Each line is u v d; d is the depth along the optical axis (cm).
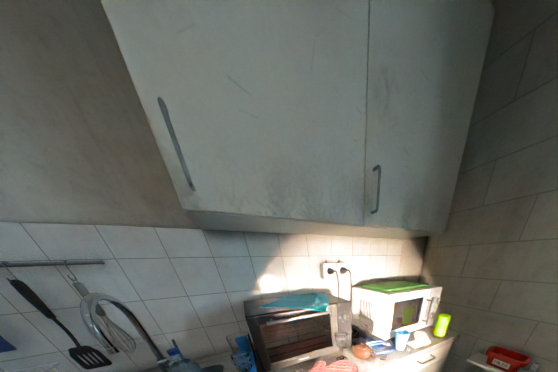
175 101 34.8
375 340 95.6
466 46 58.7
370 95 51.0
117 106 46.9
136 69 31.2
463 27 55.7
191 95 35.5
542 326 90.3
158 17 30.1
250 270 79.6
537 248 84.2
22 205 45.9
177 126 36.2
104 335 43.7
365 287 100.4
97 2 39.8
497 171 88.6
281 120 43.8
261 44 37.1
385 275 123.3
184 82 34.4
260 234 75.7
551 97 69.0
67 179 47.7
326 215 59.1
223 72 36.2
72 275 54.6
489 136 87.4
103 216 53.5
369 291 92.6
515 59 73.7
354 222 65.2
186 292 71.1
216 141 39.9
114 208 53.9
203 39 33.3
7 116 40.1
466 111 69.3
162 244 62.0
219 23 33.5
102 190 51.4
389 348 87.2
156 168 54.8
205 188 42.2
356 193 61.1
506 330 104.2
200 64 34.4
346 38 43.3
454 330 132.3
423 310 100.2
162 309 69.5
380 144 58.2
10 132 41.1
